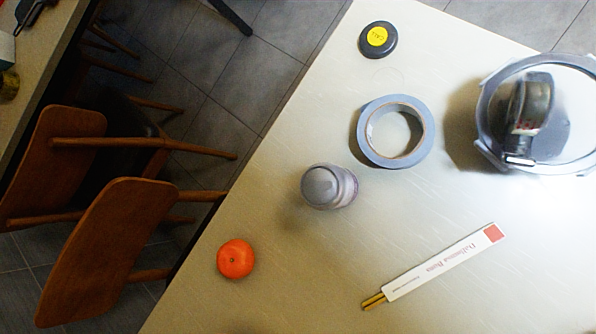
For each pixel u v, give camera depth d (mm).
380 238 461
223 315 556
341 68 515
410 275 433
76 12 865
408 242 445
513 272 392
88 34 2055
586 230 367
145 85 1775
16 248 1008
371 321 454
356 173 486
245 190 565
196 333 575
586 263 364
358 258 471
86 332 910
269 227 537
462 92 438
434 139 446
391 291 441
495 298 396
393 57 482
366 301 454
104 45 1971
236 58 1530
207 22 1634
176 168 1611
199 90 1604
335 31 527
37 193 852
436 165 441
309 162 520
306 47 1379
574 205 374
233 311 548
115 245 751
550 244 380
